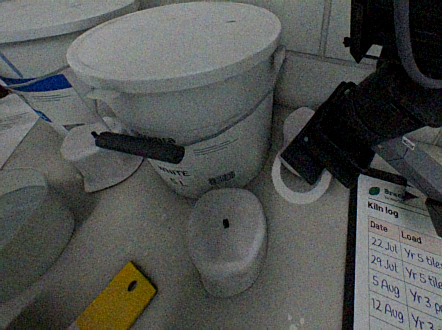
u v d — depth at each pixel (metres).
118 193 0.287
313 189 0.288
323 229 0.249
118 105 0.180
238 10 0.285
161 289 0.209
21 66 0.256
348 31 0.302
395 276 0.211
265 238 0.200
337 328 0.187
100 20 0.274
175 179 0.250
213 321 0.191
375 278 0.210
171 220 0.259
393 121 0.159
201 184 0.253
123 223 0.257
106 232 0.249
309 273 0.217
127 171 0.299
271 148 0.344
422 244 0.232
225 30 0.227
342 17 0.295
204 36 0.214
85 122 0.324
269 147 0.323
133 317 0.189
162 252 0.233
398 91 0.138
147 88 0.153
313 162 0.231
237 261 0.172
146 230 0.250
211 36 0.214
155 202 0.276
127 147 0.183
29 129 0.382
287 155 0.221
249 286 0.205
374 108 0.166
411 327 0.183
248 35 0.215
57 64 0.267
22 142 0.359
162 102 0.169
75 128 0.284
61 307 0.199
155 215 0.264
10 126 0.389
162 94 0.164
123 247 0.237
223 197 0.211
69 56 0.178
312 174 0.224
